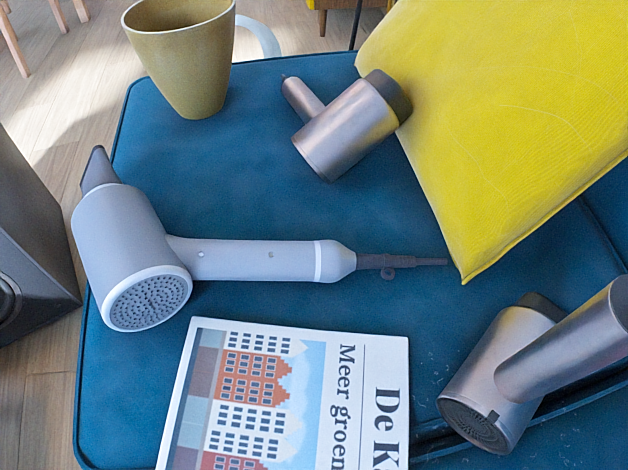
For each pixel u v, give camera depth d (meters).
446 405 0.285
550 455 0.277
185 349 0.333
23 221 0.655
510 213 0.322
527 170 0.303
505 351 0.269
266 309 0.365
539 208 0.311
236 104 0.552
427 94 0.392
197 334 0.342
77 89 1.348
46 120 1.241
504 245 0.344
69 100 1.306
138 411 0.307
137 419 0.302
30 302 0.700
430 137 0.381
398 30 0.451
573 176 0.286
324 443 0.287
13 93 1.375
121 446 0.290
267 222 0.425
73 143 1.156
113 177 0.380
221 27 0.414
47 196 0.882
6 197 0.613
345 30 1.554
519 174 0.308
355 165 0.475
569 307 0.358
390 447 0.284
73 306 0.788
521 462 0.276
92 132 1.184
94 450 0.287
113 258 0.297
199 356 0.330
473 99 0.335
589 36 0.251
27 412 0.672
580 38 0.257
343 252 0.358
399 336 0.341
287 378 0.319
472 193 0.342
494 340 0.284
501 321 0.298
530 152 0.297
